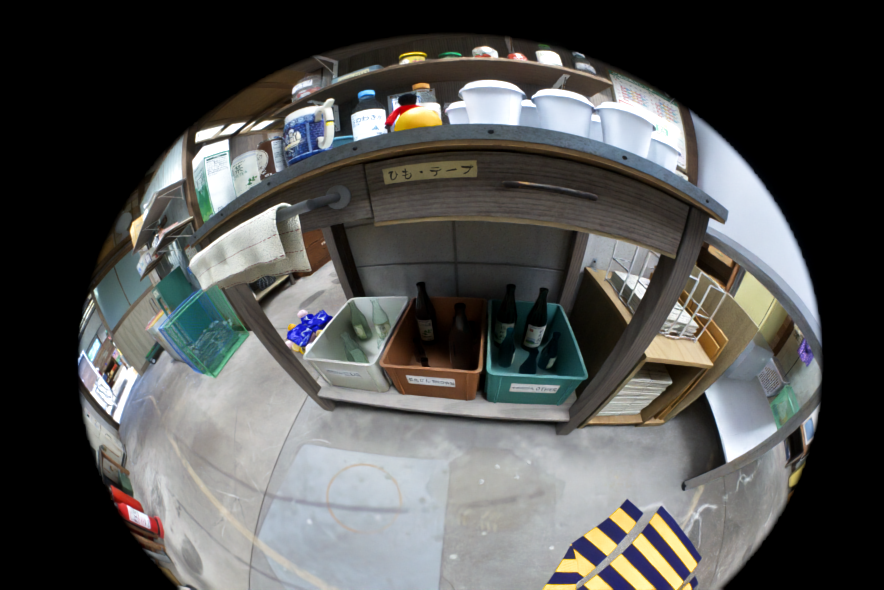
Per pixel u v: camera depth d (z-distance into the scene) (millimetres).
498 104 101
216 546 292
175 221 422
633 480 540
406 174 186
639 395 562
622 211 173
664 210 144
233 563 267
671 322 398
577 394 768
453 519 542
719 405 438
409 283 897
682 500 412
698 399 703
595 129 123
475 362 788
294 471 636
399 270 848
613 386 448
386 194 209
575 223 207
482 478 631
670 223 154
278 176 148
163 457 506
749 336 234
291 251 224
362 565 418
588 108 71
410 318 778
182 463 536
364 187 201
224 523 401
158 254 573
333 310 1348
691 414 659
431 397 702
